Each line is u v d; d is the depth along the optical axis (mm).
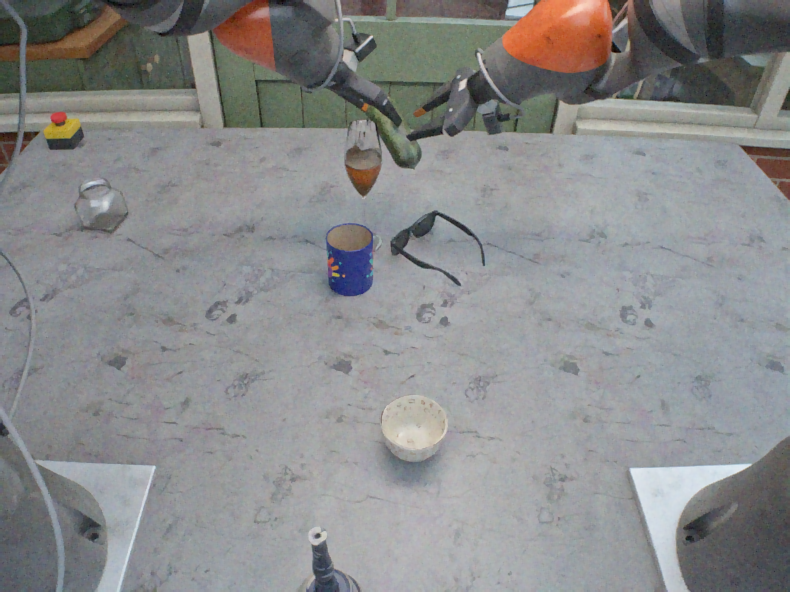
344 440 799
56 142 1379
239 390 858
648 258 1124
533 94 862
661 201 1283
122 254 1090
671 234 1188
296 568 664
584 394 870
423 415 806
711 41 630
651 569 669
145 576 646
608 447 800
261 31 746
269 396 852
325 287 1035
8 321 947
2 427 517
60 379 859
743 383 890
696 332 974
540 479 761
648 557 680
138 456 767
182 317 968
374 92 905
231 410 830
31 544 544
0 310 966
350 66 925
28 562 541
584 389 877
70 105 1557
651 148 1474
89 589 608
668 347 946
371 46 923
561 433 816
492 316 991
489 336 956
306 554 677
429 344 939
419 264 1037
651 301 1030
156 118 1541
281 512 716
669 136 1577
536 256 1118
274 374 883
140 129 1478
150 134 1457
